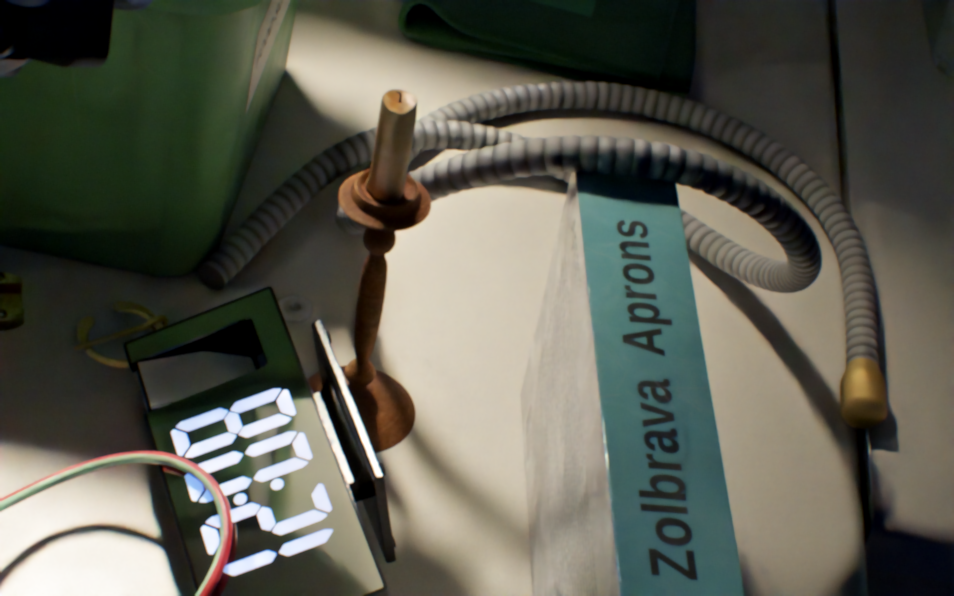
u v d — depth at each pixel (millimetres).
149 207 914
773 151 1078
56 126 885
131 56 847
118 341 917
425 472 881
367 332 861
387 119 775
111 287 944
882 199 1084
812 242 866
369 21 1146
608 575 671
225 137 896
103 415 880
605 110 1111
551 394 831
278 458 814
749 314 995
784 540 880
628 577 656
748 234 1044
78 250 944
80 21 486
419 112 1085
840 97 1163
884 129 1136
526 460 888
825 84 1163
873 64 1186
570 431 775
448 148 1033
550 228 1025
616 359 736
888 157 1115
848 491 909
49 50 493
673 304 765
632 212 805
